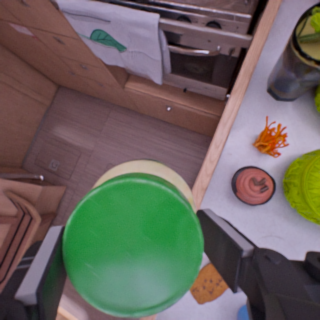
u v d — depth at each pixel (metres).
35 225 1.079
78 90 1.443
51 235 0.077
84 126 1.452
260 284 0.059
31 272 0.059
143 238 0.076
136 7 0.494
